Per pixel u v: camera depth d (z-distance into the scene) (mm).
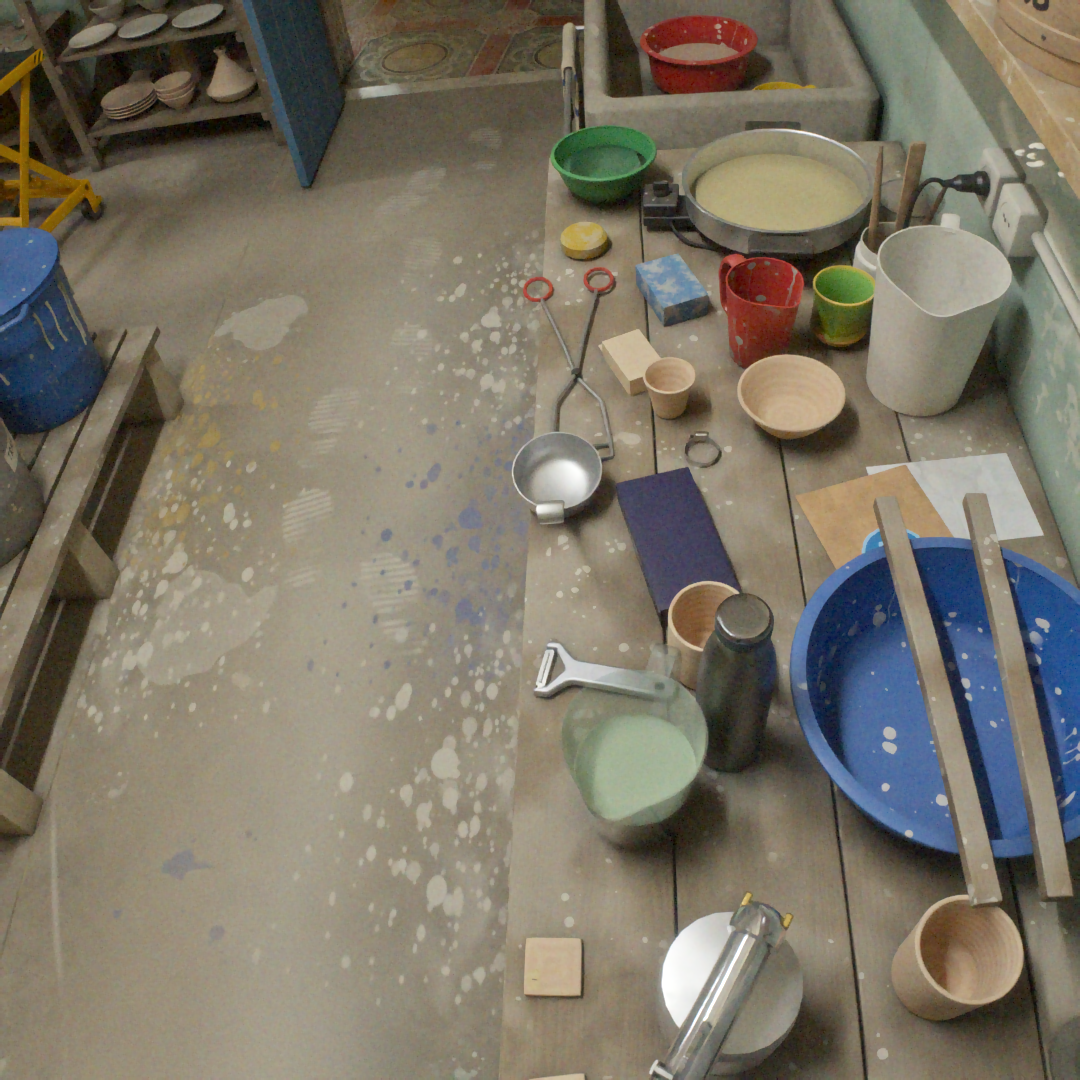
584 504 1058
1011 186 1002
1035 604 855
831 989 740
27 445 2110
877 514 891
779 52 2155
